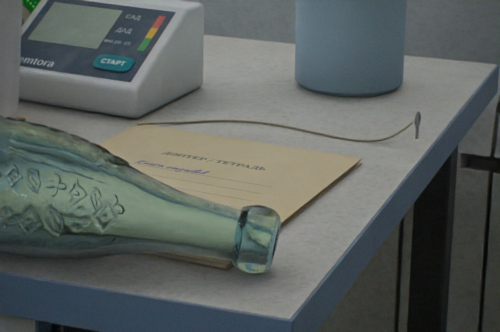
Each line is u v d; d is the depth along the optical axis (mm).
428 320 1239
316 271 778
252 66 1189
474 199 1309
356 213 863
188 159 943
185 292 749
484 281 1382
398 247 1351
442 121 1047
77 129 1016
